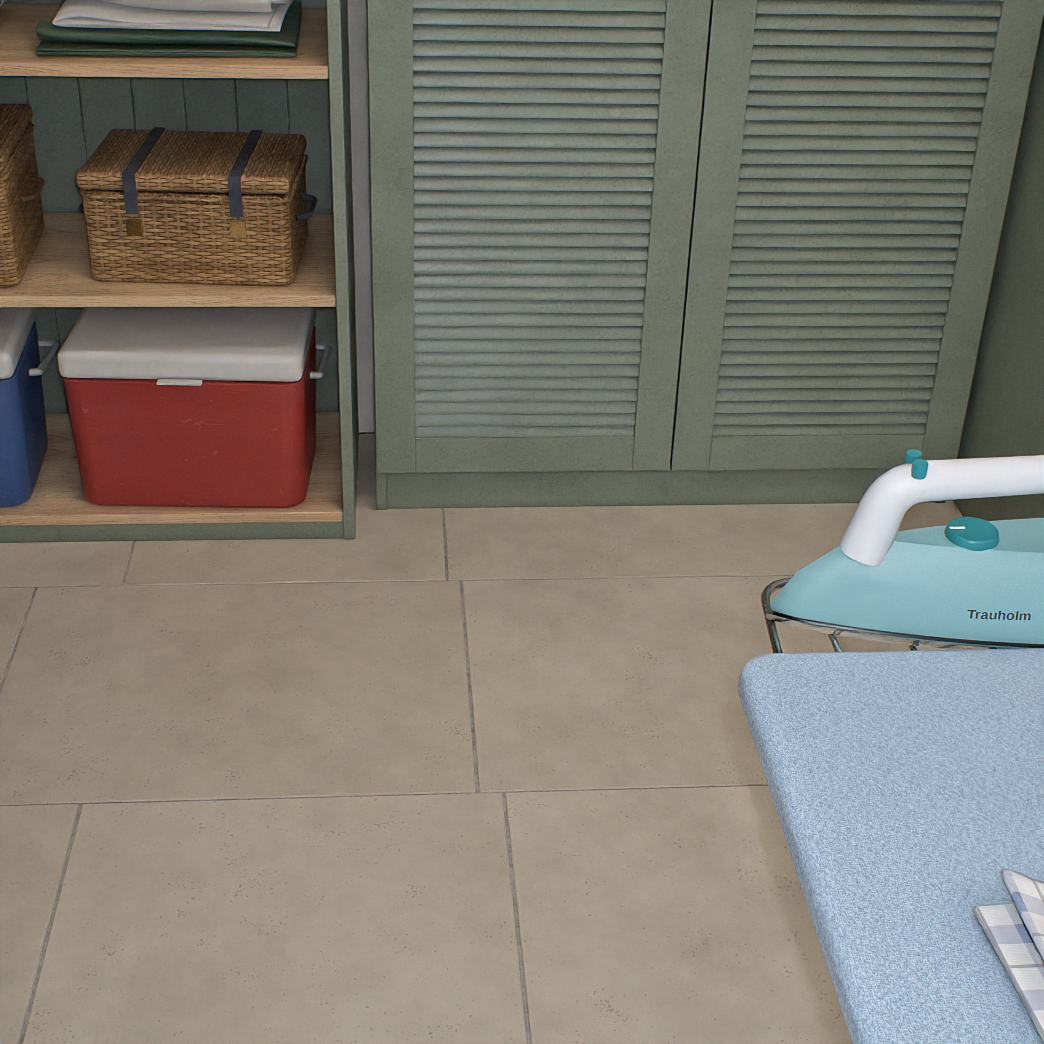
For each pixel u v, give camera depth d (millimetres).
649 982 2038
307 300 2731
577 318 2891
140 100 2960
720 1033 1968
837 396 3012
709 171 2759
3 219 2655
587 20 2614
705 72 2682
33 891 2148
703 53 2652
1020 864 972
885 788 1032
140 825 2270
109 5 2552
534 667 2640
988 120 2750
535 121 2700
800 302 2913
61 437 3181
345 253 2690
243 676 2593
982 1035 853
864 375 2992
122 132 2855
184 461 2896
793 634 2749
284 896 2154
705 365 2952
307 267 2844
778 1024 1984
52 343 3145
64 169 3016
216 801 2321
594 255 2827
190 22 2516
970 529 1204
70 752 2409
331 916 2124
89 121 2973
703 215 2800
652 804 2344
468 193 2757
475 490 3083
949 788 1034
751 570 2930
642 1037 1959
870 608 1204
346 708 2526
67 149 2997
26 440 2909
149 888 2160
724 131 2724
